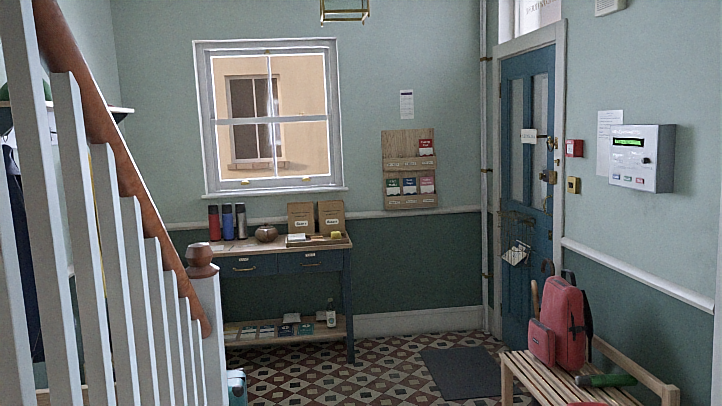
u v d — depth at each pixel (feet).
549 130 10.218
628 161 7.423
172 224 13.040
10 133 7.567
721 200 6.094
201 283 5.322
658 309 7.376
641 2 7.366
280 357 13.017
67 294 2.309
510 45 11.632
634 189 7.334
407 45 13.049
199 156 12.916
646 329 7.662
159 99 12.640
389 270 13.805
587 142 8.889
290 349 13.448
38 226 2.200
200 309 4.913
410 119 13.311
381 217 13.572
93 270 2.612
